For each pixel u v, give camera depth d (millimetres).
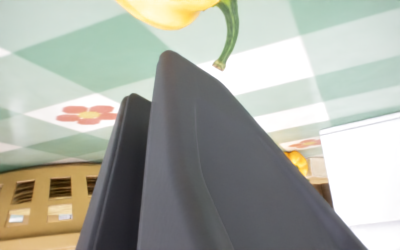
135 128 63
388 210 349
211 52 201
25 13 151
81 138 326
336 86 273
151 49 190
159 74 57
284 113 323
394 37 208
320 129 393
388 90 296
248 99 279
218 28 178
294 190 57
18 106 241
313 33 193
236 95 268
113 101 252
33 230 352
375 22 190
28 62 189
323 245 52
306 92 278
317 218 56
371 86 282
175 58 60
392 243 350
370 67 246
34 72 200
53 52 182
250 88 258
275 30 186
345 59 229
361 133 372
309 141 443
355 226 368
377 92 297
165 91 52
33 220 358
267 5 165
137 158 60
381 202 353
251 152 55
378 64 243
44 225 355
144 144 63
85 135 319
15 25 158
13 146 325
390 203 349
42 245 337
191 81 58
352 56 226
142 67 208
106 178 56
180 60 61
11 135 296
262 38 192
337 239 55
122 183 56
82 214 368
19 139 308
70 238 344
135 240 52
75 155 380
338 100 306
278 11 170
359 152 370
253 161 54
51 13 153
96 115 274
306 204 56
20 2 144
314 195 57
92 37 173
